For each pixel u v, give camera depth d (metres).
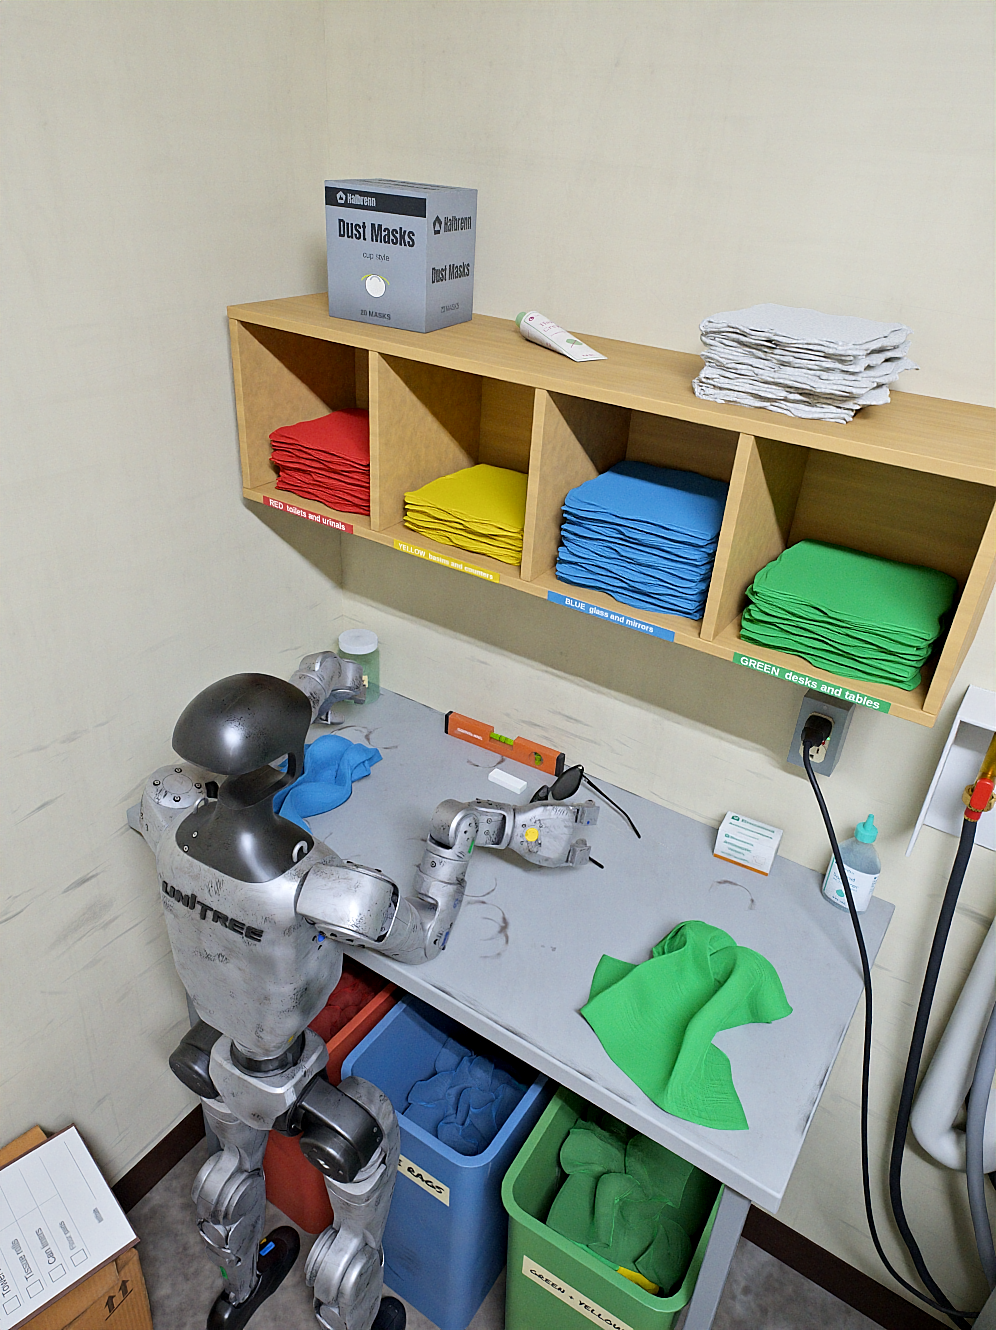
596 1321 1.329
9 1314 1.233
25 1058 1.461
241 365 1.311
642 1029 1.140
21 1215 1.336
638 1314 1.264
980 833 1.250
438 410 1.318
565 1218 1.438
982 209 0.986
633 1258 1.395
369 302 1.225
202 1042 1.307
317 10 1.292
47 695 1.275
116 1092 1.670
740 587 1.104
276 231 1.349
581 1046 1.120
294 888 1.009
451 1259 1.531
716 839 1.411
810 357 0.933
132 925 1.562
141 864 1.533
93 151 1.094
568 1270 1.310
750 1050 1.132
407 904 1.090
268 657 1.629
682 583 1.095
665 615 1.127
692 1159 1.033
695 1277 1.254
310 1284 1.394
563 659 1.521
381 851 1.389
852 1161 1.612
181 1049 1.317
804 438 0.926
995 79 0.941
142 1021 1.665
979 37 0.935
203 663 1.502
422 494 1.282
